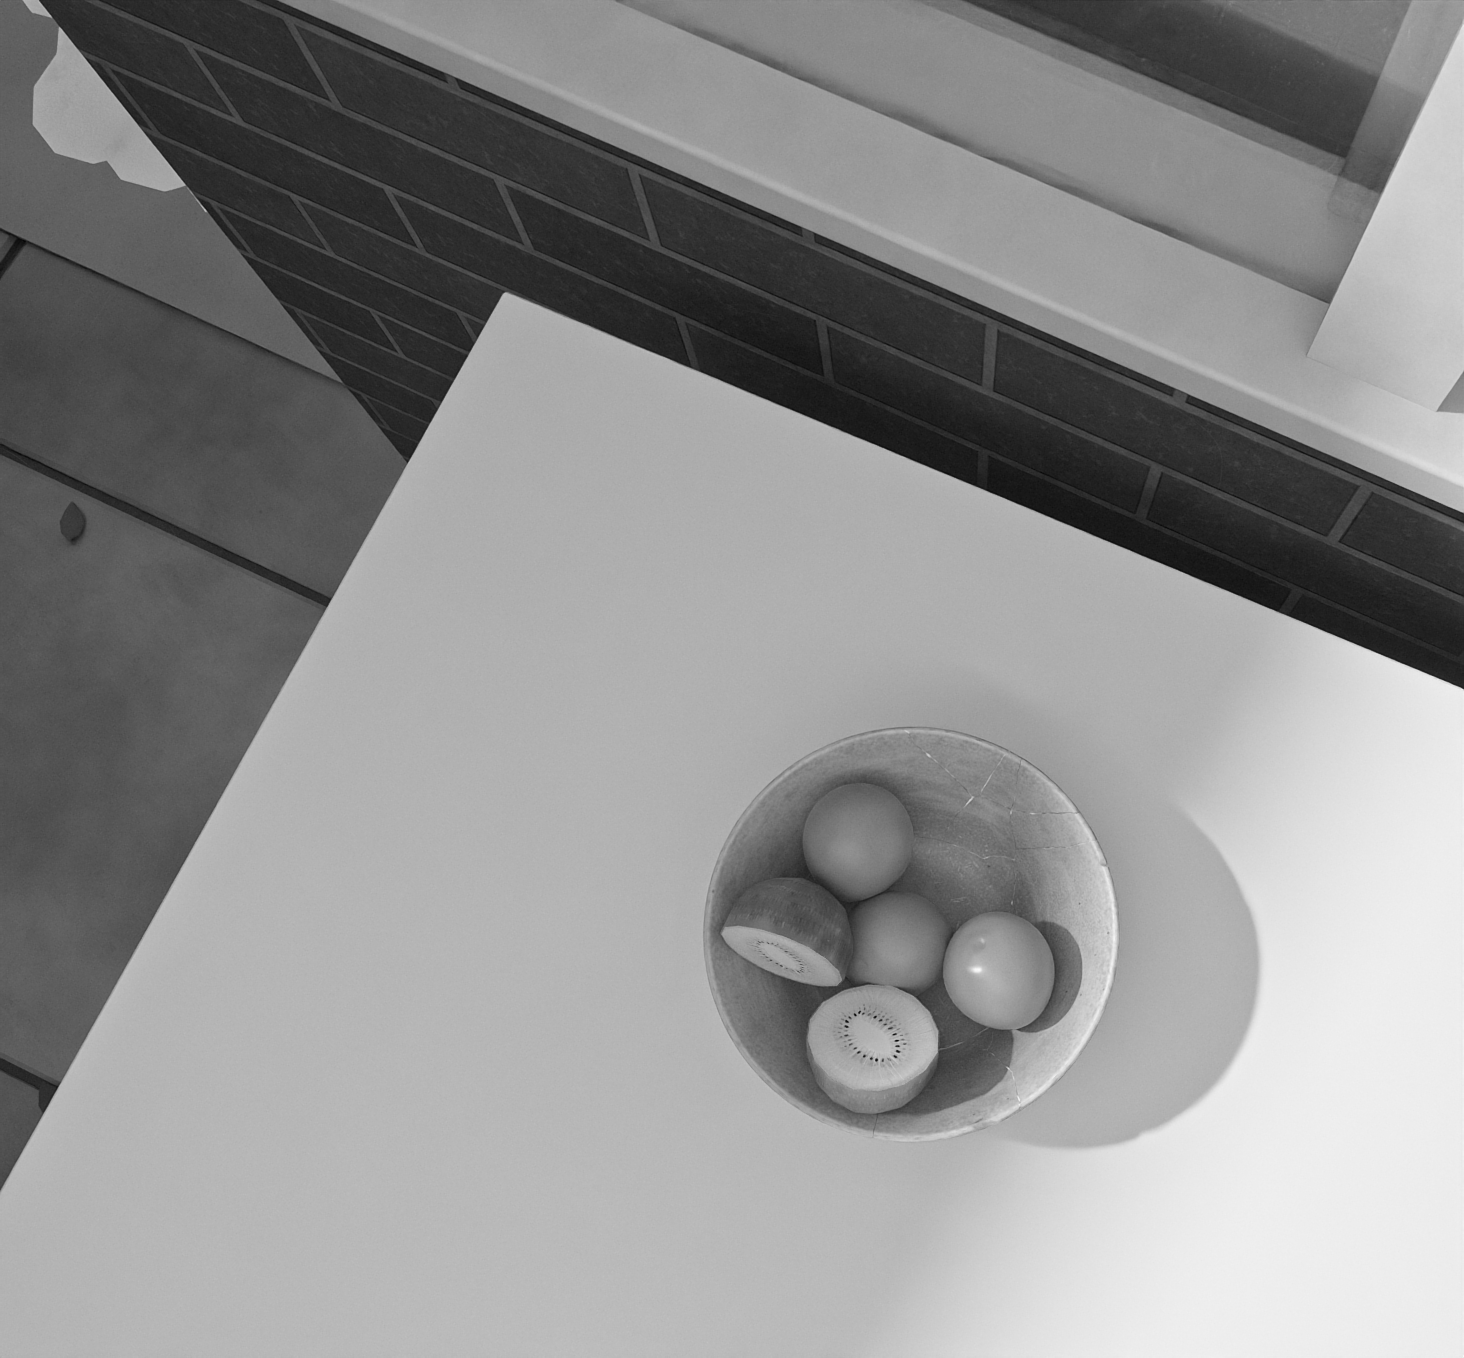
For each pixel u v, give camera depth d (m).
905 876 0.661
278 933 0.674
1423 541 0.793
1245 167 0.732
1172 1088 0.665
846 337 0.871
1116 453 0.855
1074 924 0.627
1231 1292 0.647
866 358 0.884
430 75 0.805
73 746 1.577
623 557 0.715
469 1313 0.641
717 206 0.797
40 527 1.628
